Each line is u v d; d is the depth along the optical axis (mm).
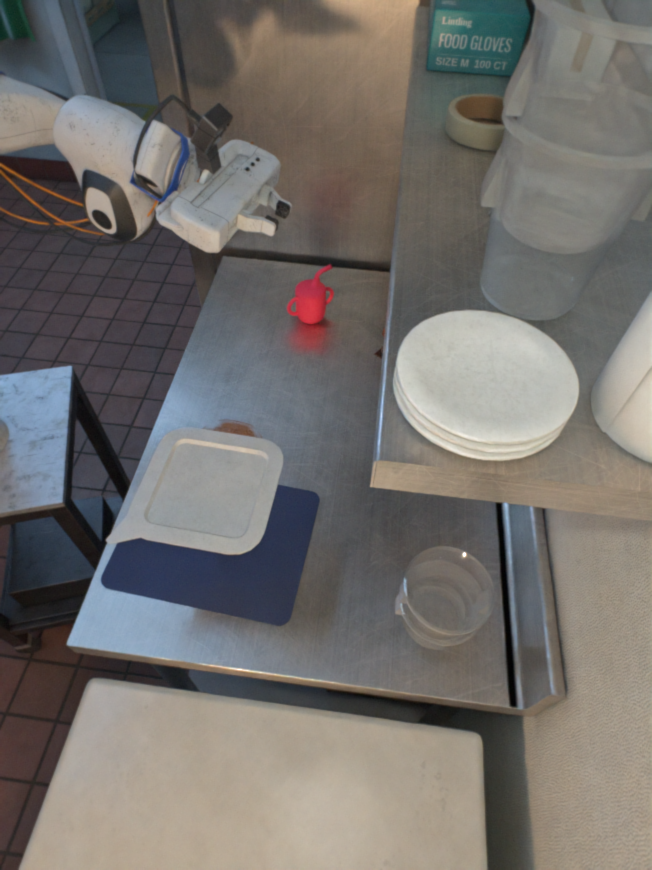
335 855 709
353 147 1181
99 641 834
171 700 815
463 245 520
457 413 360
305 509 977
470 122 621
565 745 705
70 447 1199
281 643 839
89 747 776
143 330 2549
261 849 711
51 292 2696
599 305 472
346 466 1038
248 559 917
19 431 1188
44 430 1191
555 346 401
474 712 1158
